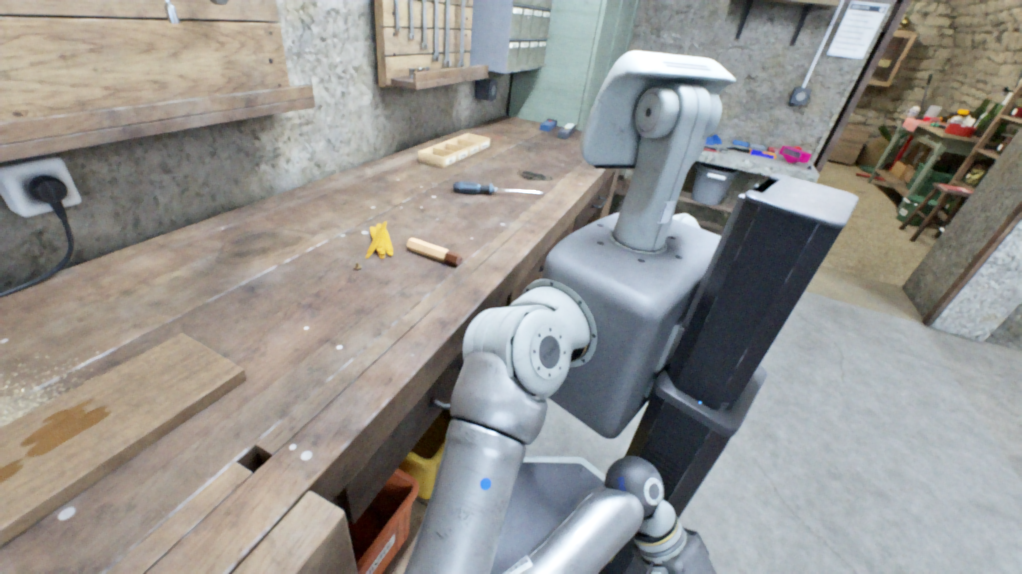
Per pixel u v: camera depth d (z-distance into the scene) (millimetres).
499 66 1568
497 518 414
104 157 714
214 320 635
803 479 1528
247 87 849
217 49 775
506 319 468
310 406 523
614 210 3022
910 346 2310
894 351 2255
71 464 411
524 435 437
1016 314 2315
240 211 943
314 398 534
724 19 2267
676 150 487
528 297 523
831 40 2120
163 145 794
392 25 1158
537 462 1188
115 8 627
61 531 379
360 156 1283
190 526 395
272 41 865
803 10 2100
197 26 734
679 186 518
